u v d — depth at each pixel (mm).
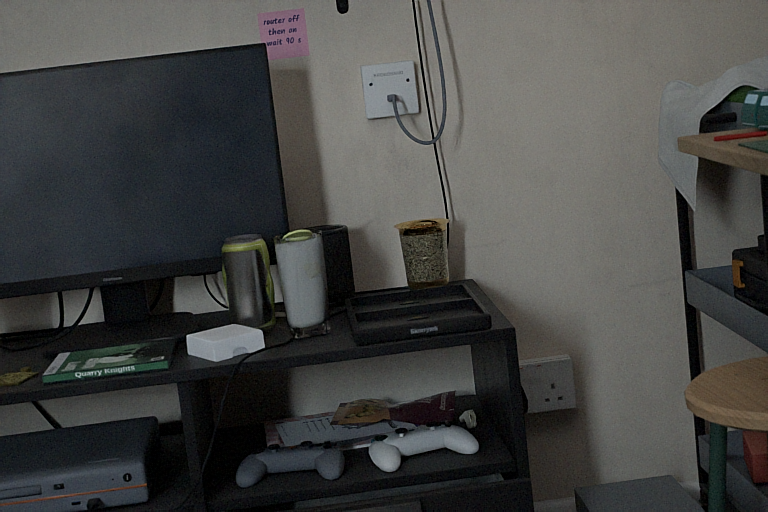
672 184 2388
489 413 2225
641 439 2453
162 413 2374
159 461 2196
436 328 1949
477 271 2383
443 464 2022
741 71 2029
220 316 2270
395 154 2341
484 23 2320
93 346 2085
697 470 2471
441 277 2252
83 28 2266
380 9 2302
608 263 2400
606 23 2337
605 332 2418
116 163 2105
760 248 2238
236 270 2060
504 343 1964
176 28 2279
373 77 2296
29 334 2298
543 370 2384
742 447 2415
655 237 2400
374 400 2302
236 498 1977
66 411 2359
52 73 2087
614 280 2405
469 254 2377
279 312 2217
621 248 2398
